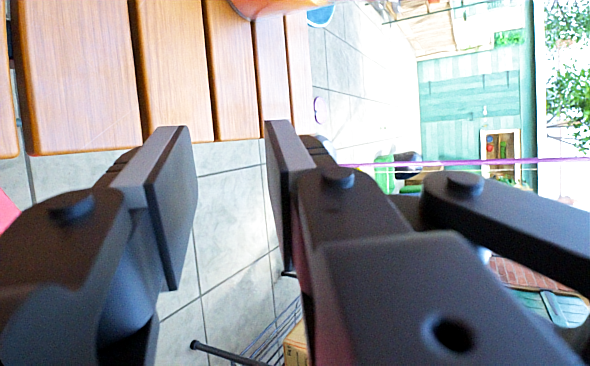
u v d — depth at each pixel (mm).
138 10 226
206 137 282
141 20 227
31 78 167
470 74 6158
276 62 390
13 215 674
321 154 71
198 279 1163
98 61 199
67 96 182
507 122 5963
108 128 204
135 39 229
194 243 1153
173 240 56
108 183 55
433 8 4207
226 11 310
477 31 5971
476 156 6277
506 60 5855
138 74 232
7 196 666
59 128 178
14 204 677
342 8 2643
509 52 5818
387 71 4083
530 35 5640
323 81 2241
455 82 6298
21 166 699
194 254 1151
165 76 244
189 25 267
